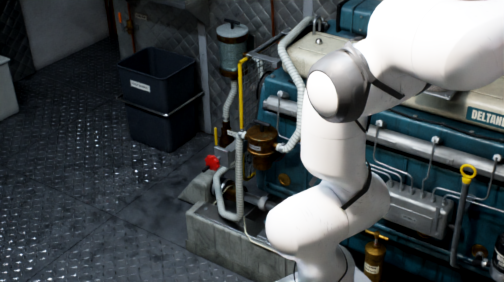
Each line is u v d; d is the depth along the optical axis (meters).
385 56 0.897
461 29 0.798
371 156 2.129
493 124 1.904
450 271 2.229
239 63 2.351
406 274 2.540
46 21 4.052
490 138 1.883
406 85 0.970
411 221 2.051
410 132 2.018
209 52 3.179
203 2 3.006
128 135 3.443
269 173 2.426
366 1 2.290
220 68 2.967
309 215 1.151
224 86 3.226
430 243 2.150
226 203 2.947
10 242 2.750
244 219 2.516
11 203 2.971
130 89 3.215
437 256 2.166
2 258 2.669
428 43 0.821
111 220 2.859
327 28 2.445
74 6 4.202
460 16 0.808
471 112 1.925
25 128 3.514
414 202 2.020
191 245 2.654
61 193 3.027
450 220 2.033
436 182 2.036
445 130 1.951
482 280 2.172
